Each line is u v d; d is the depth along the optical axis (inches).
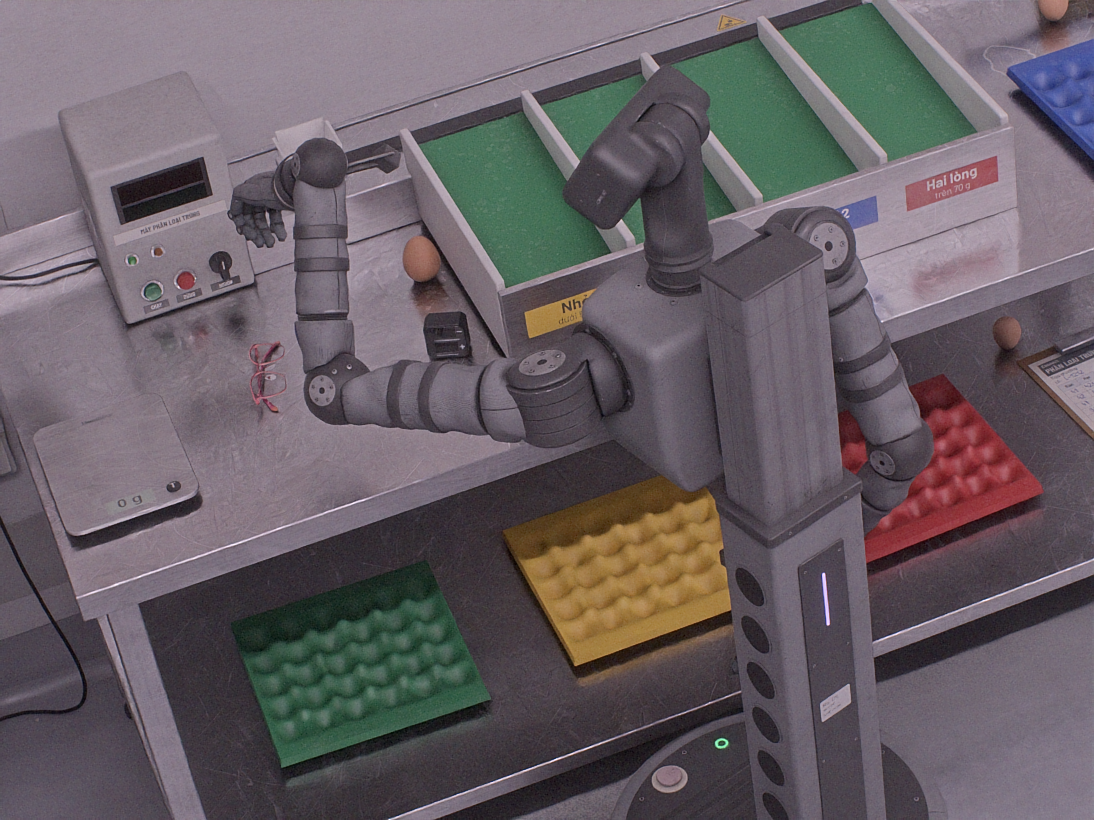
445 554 162.58
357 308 143.26
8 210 151.62
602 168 116.50
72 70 148.17
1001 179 140.86
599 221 118.52
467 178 144.28
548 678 153.68
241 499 132.97
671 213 120.09
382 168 129.85
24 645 168.77
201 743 153.41
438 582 160.83
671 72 120.06
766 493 121.85
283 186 128.20
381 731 151.15
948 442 162.90
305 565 163.50
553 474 166.70
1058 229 140.38
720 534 160.00
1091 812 152.15
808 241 126.02
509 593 159.32
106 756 165.98
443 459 133.20
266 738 153.04
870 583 155.89
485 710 152.45
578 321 136.62
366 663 155.23
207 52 150.42
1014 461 160.49
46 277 149.25
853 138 140.78
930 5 157.93
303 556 164.13
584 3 156.96
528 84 151.66
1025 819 152.47
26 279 148.98
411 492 132.52
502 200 142.77
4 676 169.59
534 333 136.11
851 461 162.96
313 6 151.09
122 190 139.89
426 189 143.53
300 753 150.32
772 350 117.70
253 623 158.70
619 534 160.43
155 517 132.82
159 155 139.67
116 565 130.54
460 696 152.01
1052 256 138.76
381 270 145.49
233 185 148.11
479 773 148.90
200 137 140.12
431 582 159.51
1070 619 163.74
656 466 124.52
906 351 170.96
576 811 157.63
